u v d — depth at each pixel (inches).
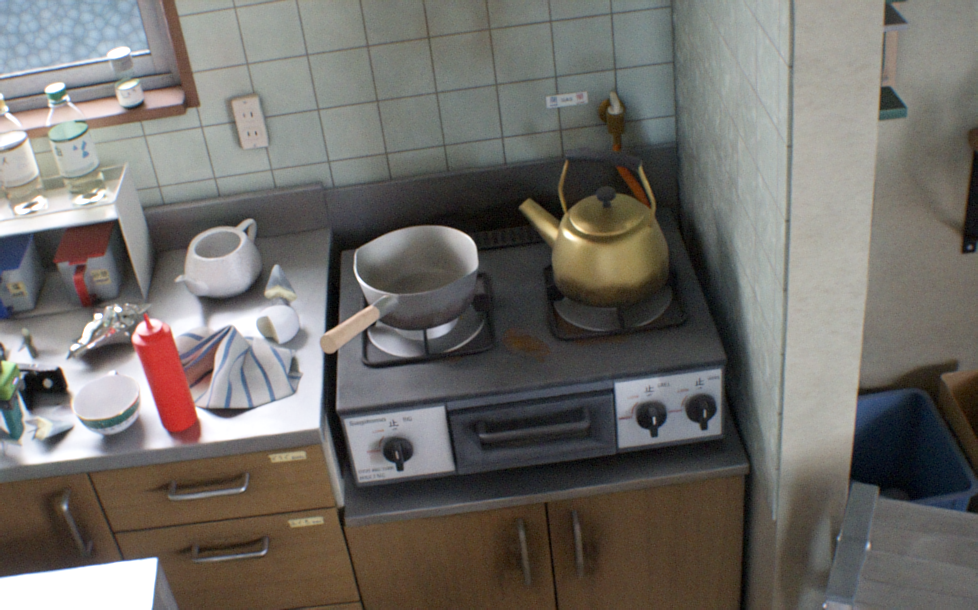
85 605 65.44
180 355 73.32
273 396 71.95
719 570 78.77
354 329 67.39
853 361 62.45
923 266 92.59
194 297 81.52
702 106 73.97
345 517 73.57
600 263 71.28
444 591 78.21
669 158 85.15
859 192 56.63
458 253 76.34
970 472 89.25
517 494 73.43
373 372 72.87
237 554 73.45
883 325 95.63
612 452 73.83
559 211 87.09
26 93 82.38
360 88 81.31
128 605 65.14
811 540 69.92
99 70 81.83
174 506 72.66
